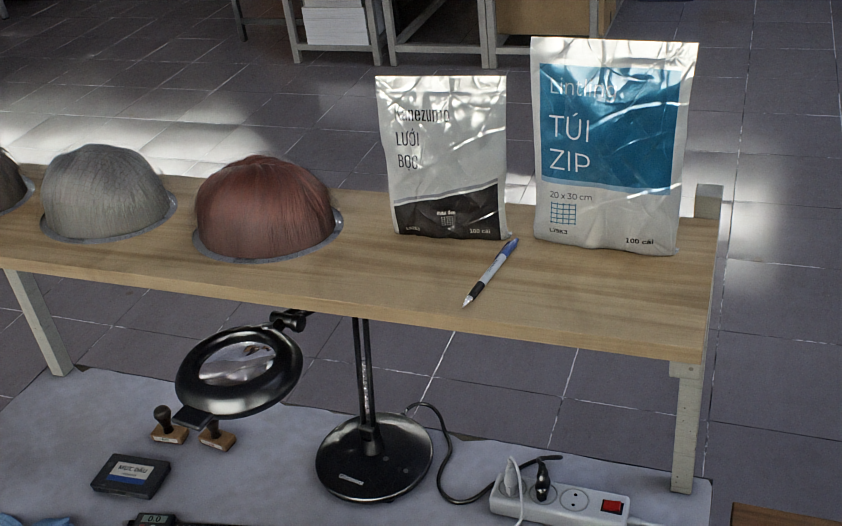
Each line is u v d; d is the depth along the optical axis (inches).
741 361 103.72
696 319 33.09
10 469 57.29
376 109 179.51
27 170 51.57
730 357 104.53
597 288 35.45
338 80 195.73
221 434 56.83
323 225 40.85
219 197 40.00
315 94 190.20
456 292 36.31
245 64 211.63
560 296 35.27
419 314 35.53
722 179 140.04
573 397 101.76
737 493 87.53
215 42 228.66
